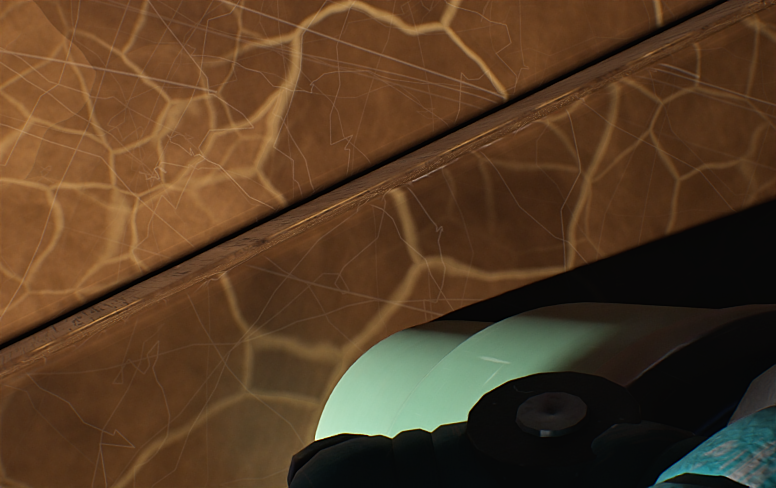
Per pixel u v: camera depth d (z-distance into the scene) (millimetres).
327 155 451
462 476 118
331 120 451
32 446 330
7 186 427
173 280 376
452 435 121
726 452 79
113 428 335
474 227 357
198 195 441
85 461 333
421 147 466
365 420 304
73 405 333
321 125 450
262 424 343
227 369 341
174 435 338
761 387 91
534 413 121
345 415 322
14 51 429
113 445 335
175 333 339
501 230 358
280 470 344
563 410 121
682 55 372
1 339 427
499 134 369
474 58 463
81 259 432
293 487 122
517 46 466
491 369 239
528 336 243
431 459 120
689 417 179
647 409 182
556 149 362
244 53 445
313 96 450
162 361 338
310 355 346
